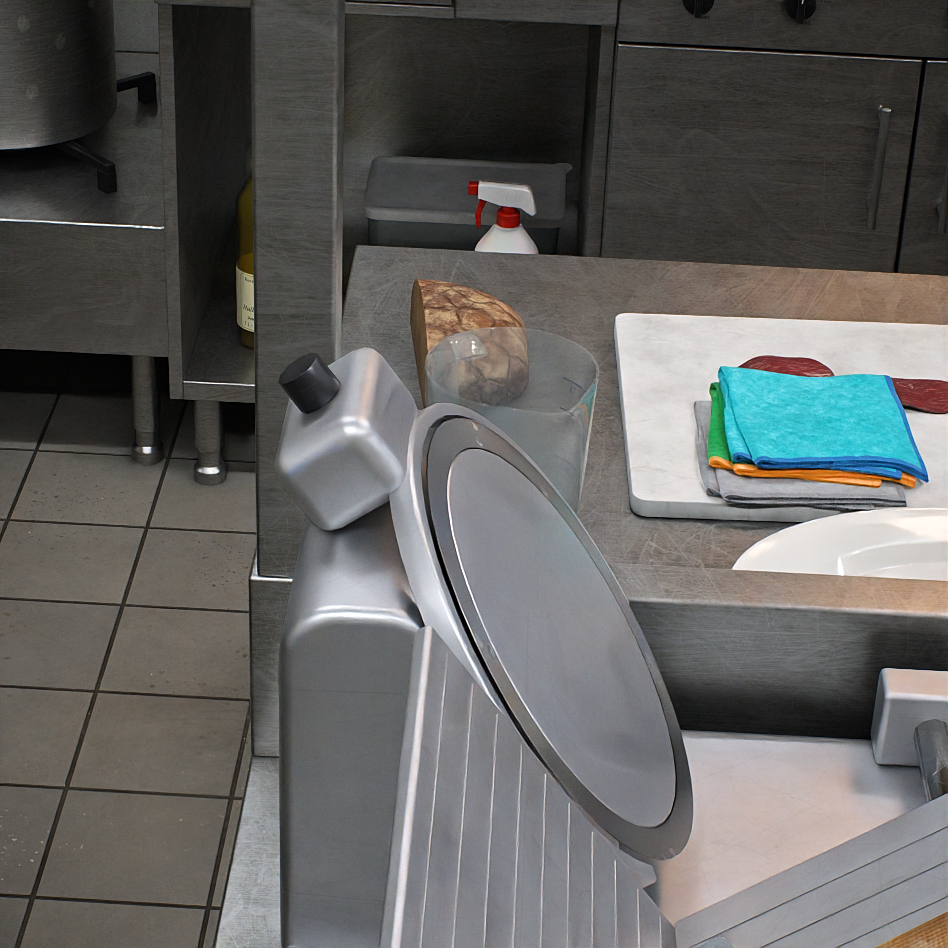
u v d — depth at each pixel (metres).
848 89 3.061
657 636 1.370
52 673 3.033
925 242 3.166
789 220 3.158
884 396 1.777
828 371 1.856
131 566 3.259
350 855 1.155
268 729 1.417
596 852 1.088
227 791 2.837
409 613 1.091
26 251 3.291
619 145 3.115
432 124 3.893
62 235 3.276
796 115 3.083
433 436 1.174
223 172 3.666
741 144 3.107
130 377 3.734
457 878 0.941
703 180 3.135
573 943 1.011
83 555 3.279
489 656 1.093
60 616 3.147
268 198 1.241
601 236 3.209
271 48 1.199
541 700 1.124
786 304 1.995
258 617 1.376
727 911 1.103
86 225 3.267
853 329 1.925
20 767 2.862
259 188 1.239
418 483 1.128
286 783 1.136
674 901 1.236
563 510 1.301
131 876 2.695
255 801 1.391
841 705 1.389
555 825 1.061
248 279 3.380
